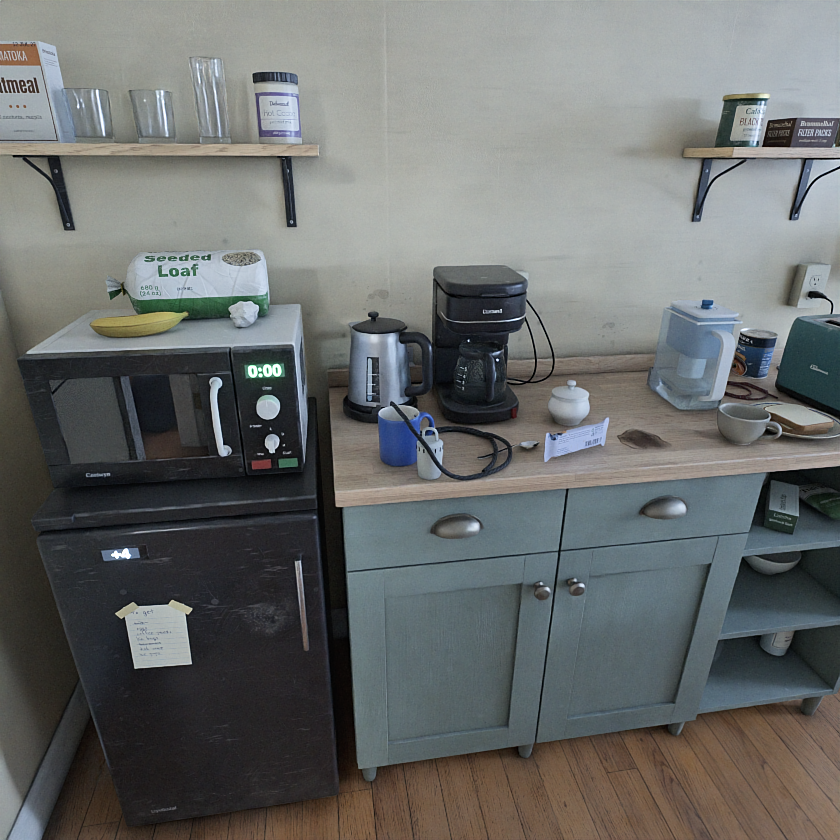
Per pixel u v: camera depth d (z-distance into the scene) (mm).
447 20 1240
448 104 1305
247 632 1133
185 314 1092
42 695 1390
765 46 1359
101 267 1330
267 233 1356
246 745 1256
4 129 1096
